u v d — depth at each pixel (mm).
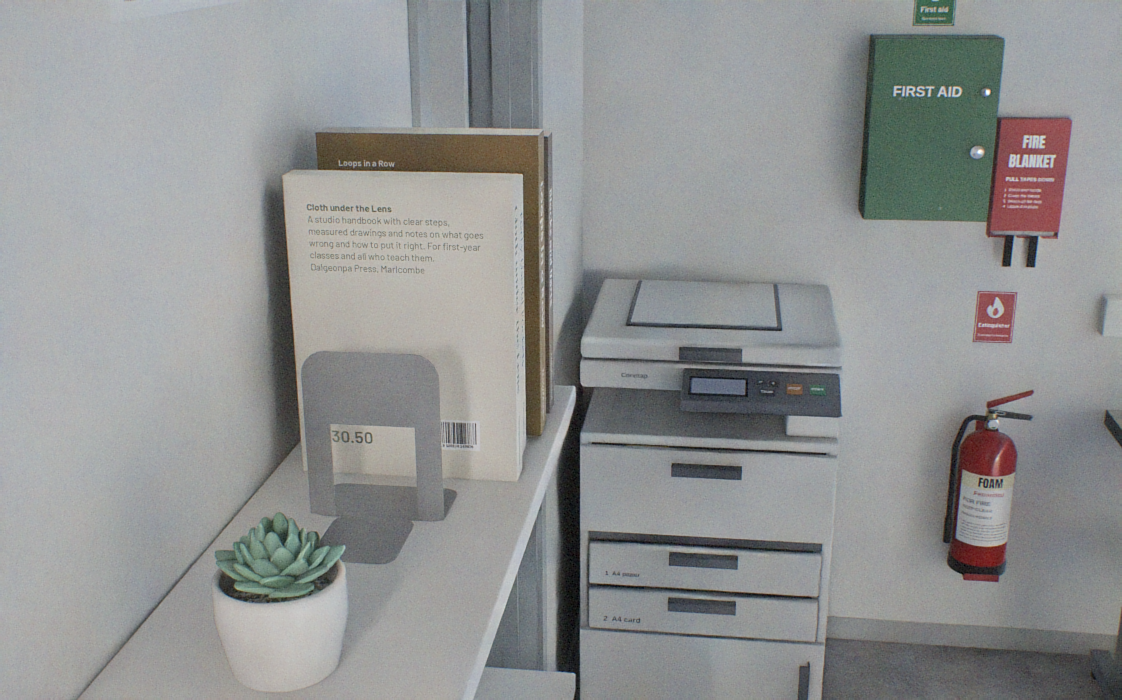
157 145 884
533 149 1121
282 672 790
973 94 3096
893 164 3174
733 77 3299
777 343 2882
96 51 795
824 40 3240
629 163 3406
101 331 815
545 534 2875
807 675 3070
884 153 3169
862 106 3277
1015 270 3350
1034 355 3413
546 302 1226
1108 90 3181
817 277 3430
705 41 3281
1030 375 3431
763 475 2955
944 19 3182
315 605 783
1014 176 3233
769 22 3245
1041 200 3242
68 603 786
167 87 896
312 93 1206
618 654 3154
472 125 2555
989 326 3403
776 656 3095
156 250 889
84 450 799
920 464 3552
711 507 2998
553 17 2778
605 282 3397
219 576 808
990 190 3289
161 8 880
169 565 930
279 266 1135
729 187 3389
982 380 3454
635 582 3086
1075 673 3562
